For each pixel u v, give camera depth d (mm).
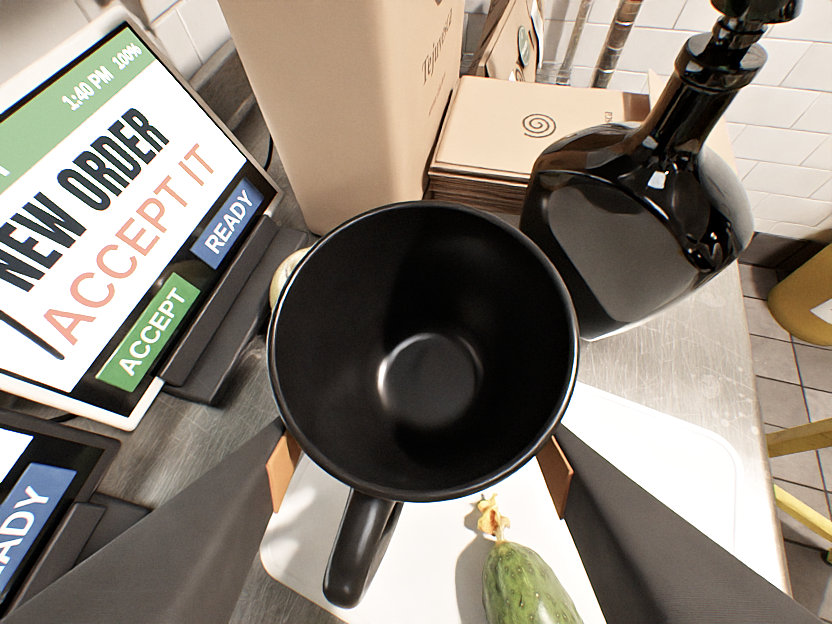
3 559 212
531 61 703
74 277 240
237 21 218
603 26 948
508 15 605
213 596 76
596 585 87
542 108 392
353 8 197
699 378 293
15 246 217
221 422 292
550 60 1045
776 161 1103
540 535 245
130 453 284
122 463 280
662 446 268
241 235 340
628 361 302
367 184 304
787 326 1273
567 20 959
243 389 305
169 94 287
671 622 65
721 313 320
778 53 898
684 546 78
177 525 82
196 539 79
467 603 229
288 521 255
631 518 85
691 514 247
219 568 78
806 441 745
